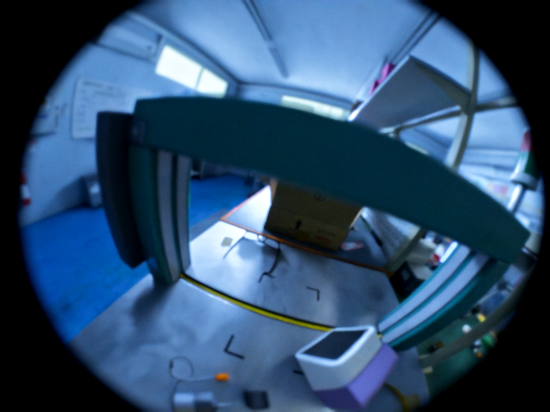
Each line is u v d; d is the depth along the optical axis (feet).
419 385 0.360
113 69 2.872
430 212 0.347
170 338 0.548
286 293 1.110
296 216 1.806
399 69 1.028
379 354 0.449
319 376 0.430
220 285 1.020
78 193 3.768
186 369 0.426
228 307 0.871
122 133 0.454
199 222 6.045
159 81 5.310
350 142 0.342
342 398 0.307
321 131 0.349
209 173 11.665
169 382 0.327
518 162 0.263
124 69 3.309
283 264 1.432
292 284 1.215
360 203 0.394
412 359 0.575
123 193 0.568
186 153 0.453
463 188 0.294
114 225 0.568
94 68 2.123
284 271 1.345
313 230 1.822
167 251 0.771
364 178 0.366
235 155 0.418
